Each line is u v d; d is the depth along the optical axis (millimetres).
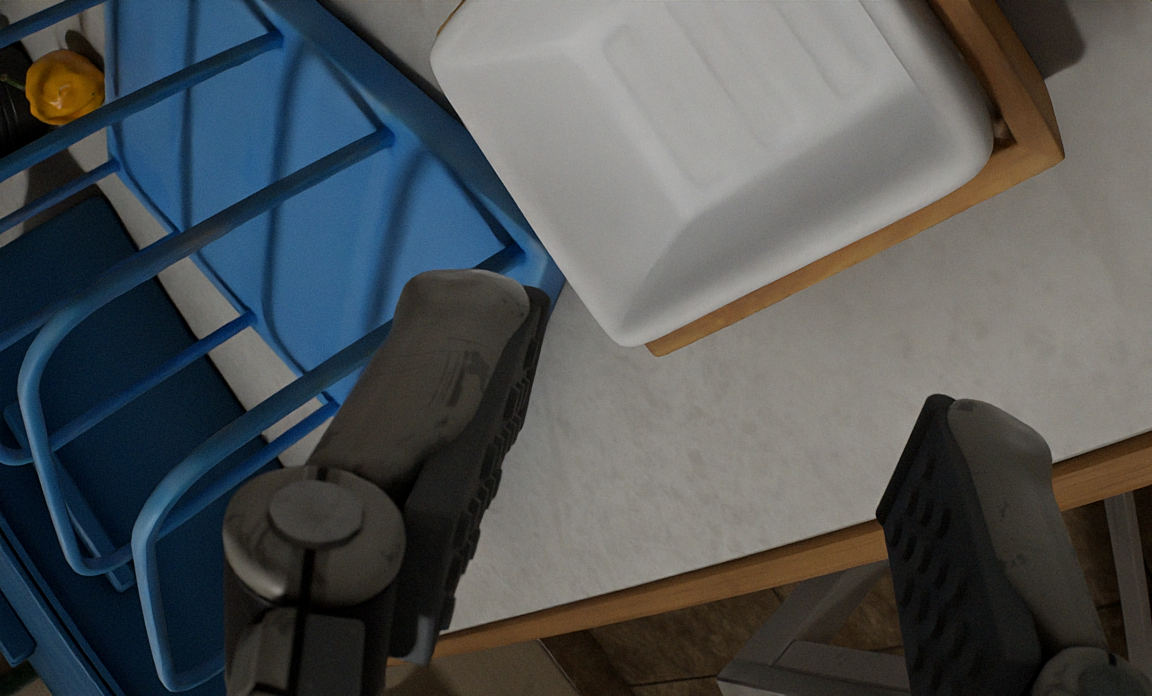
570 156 250
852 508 301
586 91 251
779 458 311
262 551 64
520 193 249
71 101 471
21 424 488
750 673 548
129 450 530
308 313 420
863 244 208
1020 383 241
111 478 521
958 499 89
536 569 443
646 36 234
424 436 78
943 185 173
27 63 544
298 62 336
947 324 248
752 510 332
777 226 211
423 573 74
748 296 236
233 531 65
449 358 87
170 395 550
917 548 94
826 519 311
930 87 165
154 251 274
